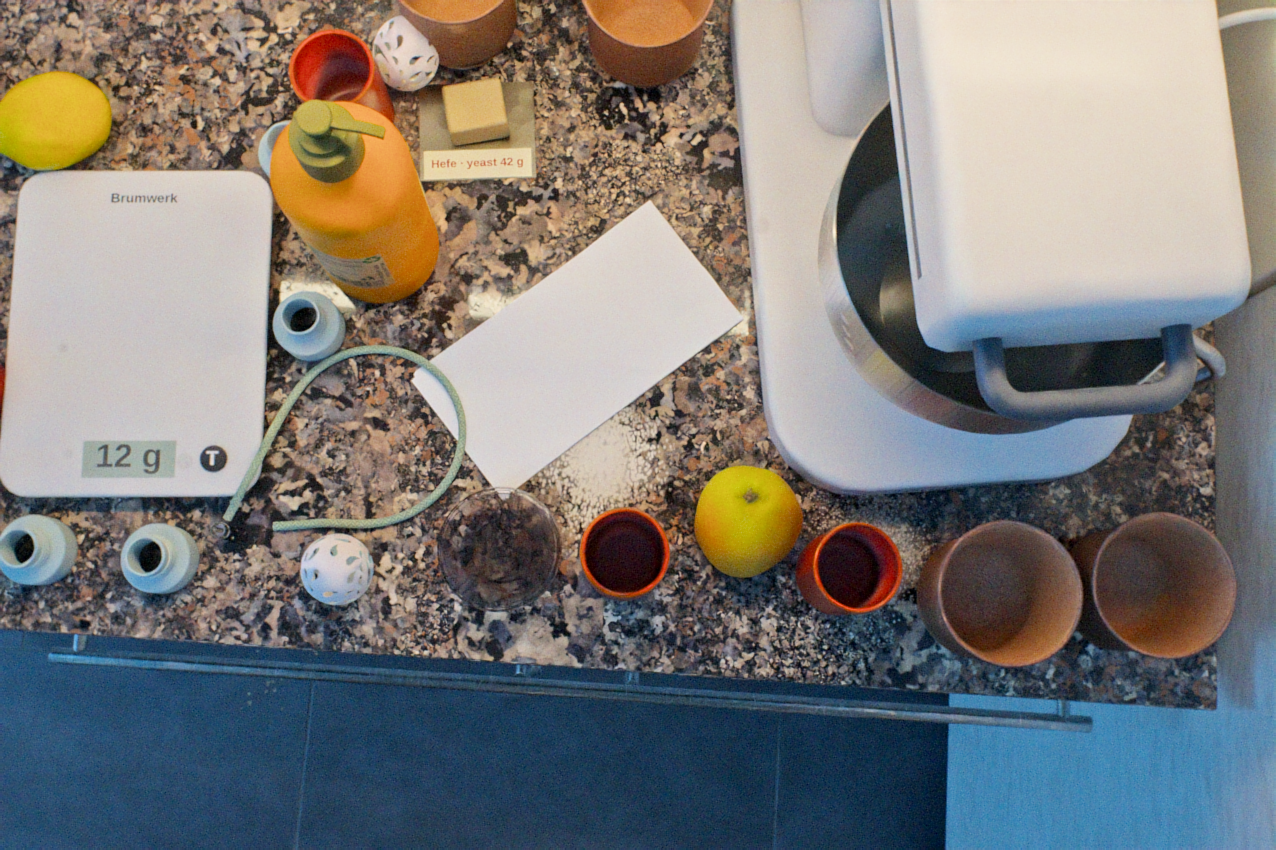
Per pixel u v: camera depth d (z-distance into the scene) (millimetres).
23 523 835
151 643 1727
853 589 849
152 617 847
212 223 872
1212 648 852
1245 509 883
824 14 794
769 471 823
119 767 1701
